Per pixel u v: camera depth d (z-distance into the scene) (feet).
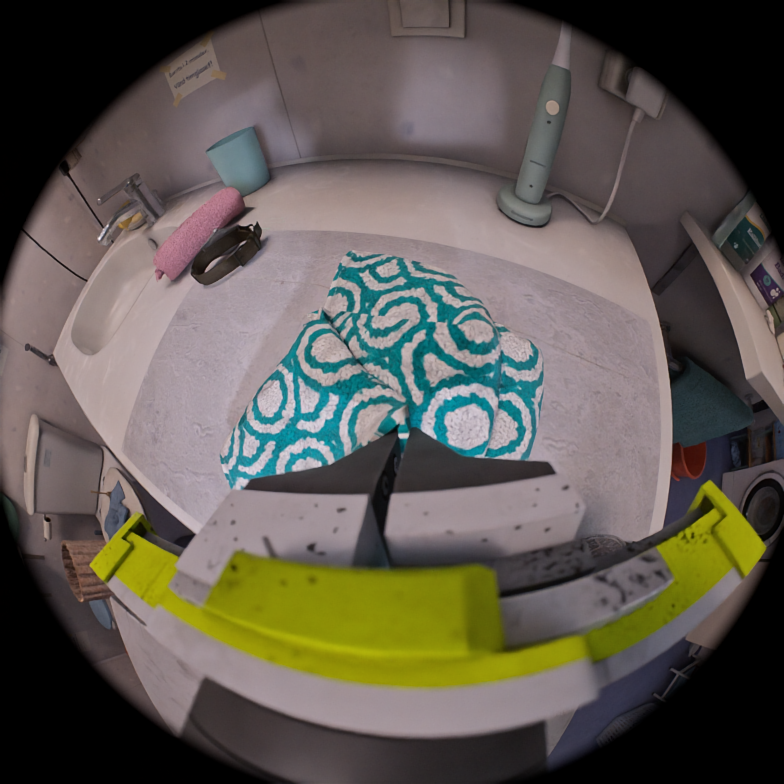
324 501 0.171
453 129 0.706
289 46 0.295
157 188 1.050
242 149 0.671
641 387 0.513
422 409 0.403
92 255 1.450
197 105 0.485
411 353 0.381
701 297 0.746
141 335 0.680
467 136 0.721
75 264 1.216
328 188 0.838
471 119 0.633
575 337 0.566
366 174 0.860
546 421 0.508
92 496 1.754
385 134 0.798
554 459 0.482
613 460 0.466
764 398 0.232
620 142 0.411
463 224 0.712
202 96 0.437
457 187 0.795
